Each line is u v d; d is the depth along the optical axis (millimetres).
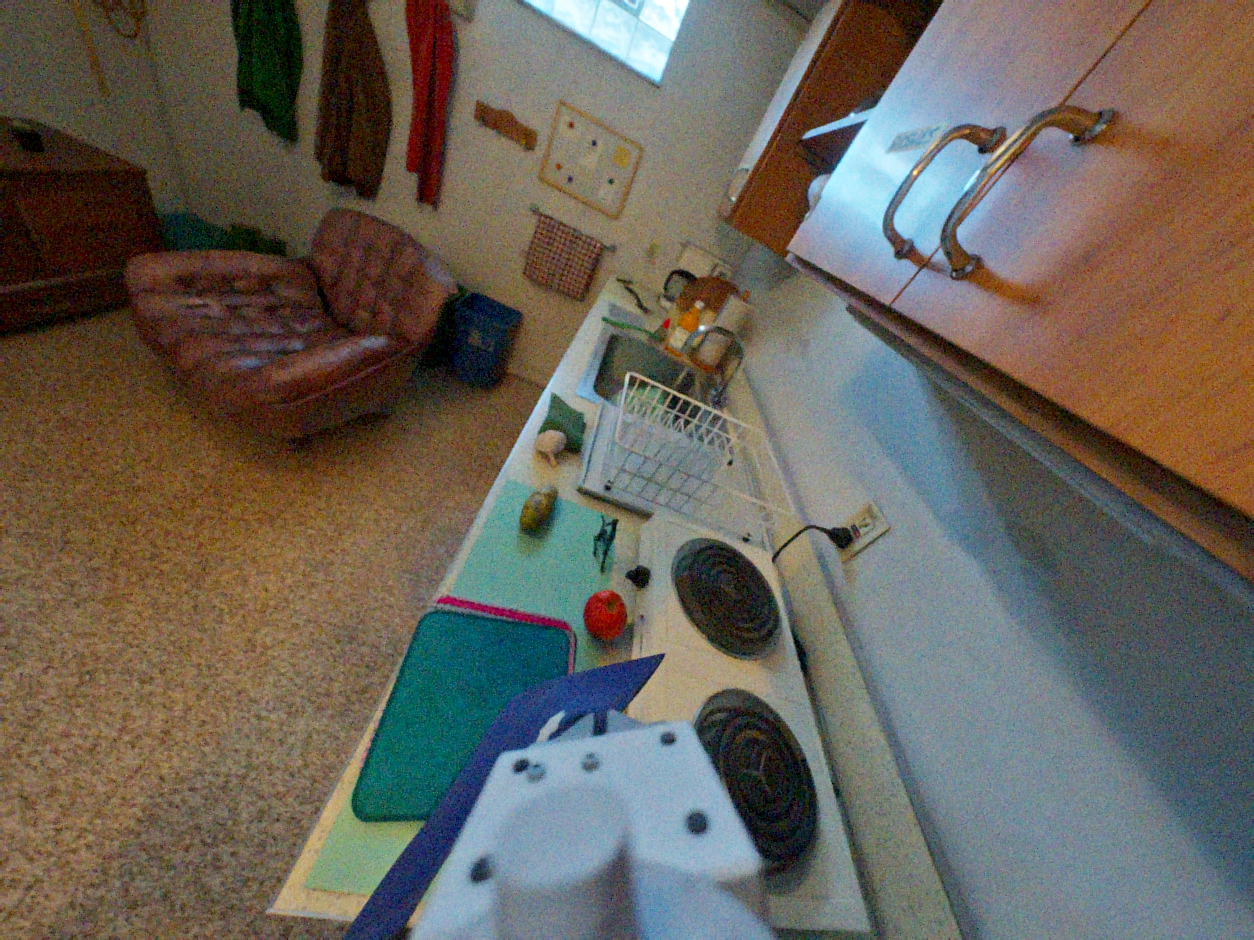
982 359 241
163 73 1633
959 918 343
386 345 1348
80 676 803
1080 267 206
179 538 1068
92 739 751
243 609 1019
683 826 85
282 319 1405
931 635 484
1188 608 304
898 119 450
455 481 1666
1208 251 159
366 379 1288
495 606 468
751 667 495
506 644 439
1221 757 265
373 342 1307
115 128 1582
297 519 1255
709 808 89
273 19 1452
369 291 1487
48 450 1073
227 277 1291
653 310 1832
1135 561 342
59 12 1316
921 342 317
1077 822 314
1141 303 175
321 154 1695
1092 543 375
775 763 398
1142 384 164
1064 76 258
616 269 2066
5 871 611
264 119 1673
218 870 708
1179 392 153
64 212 1242
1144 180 191
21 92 1308
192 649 916
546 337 2334
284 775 836
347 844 284
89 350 1346
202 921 661
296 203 1940
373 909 221
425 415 1877
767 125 1185
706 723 416
